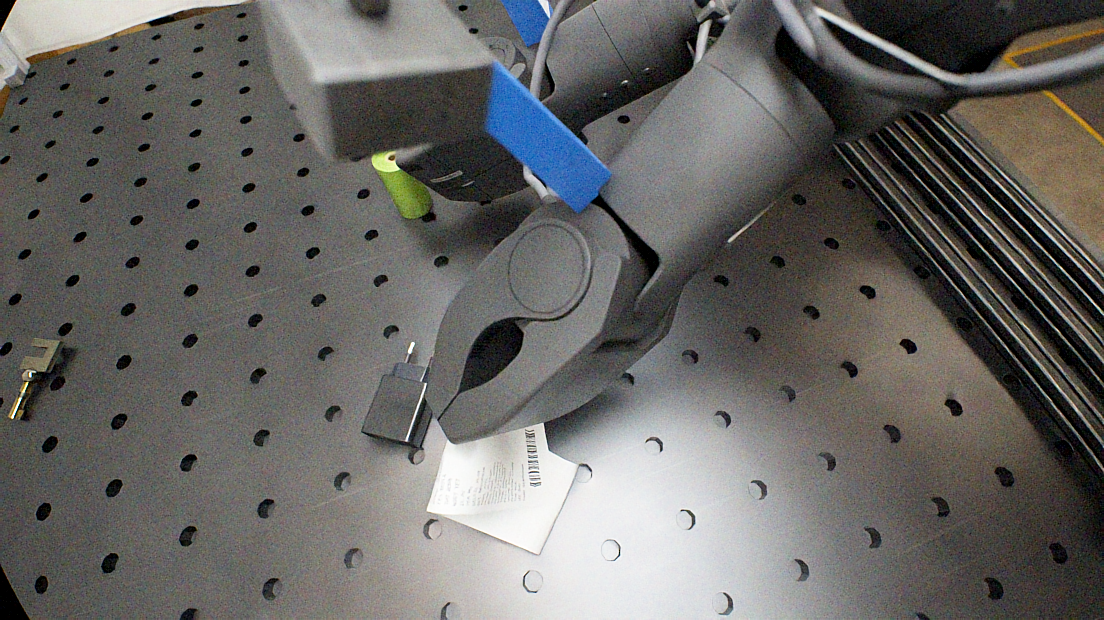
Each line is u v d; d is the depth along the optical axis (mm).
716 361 364
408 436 322
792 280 394
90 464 342
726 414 348
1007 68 1671
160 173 475
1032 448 327
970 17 139
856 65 144
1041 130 1529
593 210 207
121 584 305
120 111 521
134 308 412
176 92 533
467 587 300
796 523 311
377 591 300
